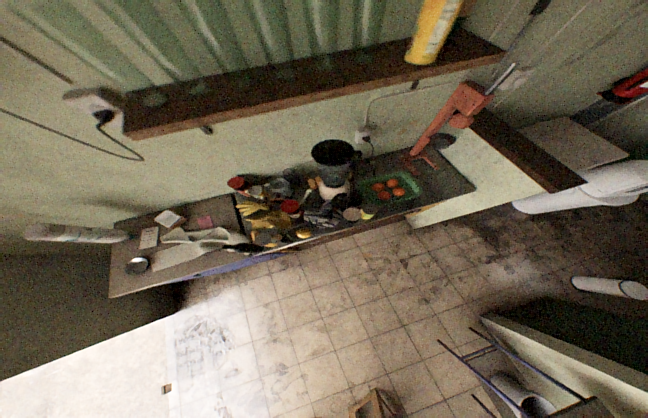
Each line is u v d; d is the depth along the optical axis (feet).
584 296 4.428
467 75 1.884
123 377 4.024
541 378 3.343
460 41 1.282
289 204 2.161
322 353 4.099
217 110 1.027
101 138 1.392
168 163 1.847
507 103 2.673
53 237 1.779
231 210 2.667
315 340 4.211
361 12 1.108
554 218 5.339
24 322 2.539
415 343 4.125
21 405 3.905
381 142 2.694
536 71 2.152
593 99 3.474
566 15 1.544
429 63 1.161
